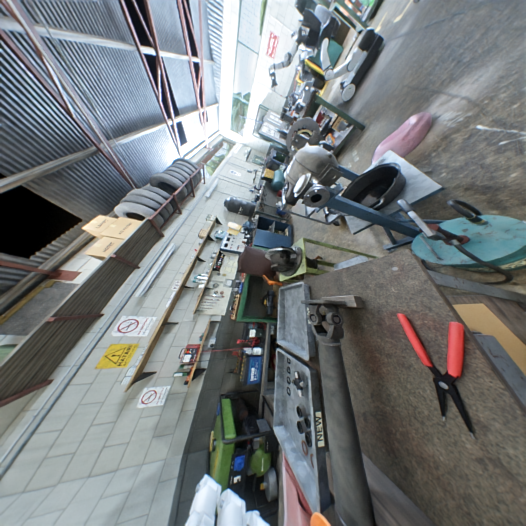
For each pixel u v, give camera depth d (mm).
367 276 345
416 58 1347
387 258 314
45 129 1436
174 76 2912
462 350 185
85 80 1649
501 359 231
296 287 637
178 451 1345
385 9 2185
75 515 930
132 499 1023
